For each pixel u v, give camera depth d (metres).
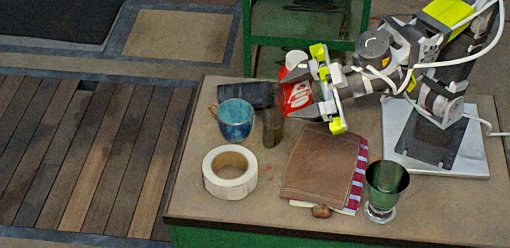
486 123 1.333
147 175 2.448
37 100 2.755
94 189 2.404
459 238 1.233
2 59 2.955
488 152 1.387
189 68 2.886
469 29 1.190
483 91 2.746
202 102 1.514
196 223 1.282
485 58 2.900
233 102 1.412
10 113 2.701
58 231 2.272
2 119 2.677
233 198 1.301
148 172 2.458
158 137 2.599
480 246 1.215
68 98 2.760
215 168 1.352
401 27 1.056
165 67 2.894
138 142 2.570
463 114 1.345
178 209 1.294
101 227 2.281
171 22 3.133
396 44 1.091
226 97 1.510
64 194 2.390
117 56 2.955
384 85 1.073
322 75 1.088
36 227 2.286
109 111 2.699
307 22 2.323
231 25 3.111
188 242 1.351
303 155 1.361
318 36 2.264
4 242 2.243
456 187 1.321
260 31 2.290
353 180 1.321
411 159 1.358
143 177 2.441
